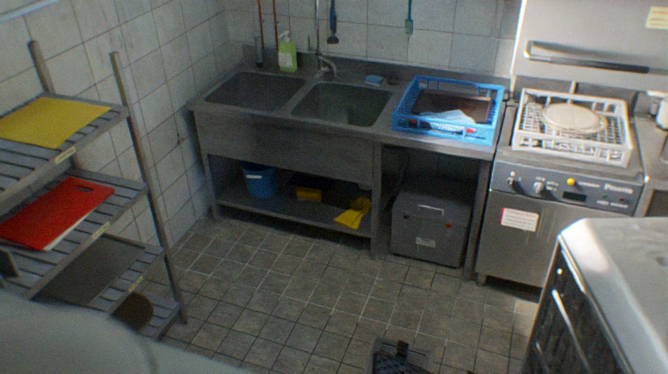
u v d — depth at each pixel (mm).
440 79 3011
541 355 2260
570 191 2461
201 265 3205
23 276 1848
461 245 3010
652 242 1859
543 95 2943
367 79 3196
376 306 2916
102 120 1997
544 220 2596
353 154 2836
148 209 3040
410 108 2905
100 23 2446
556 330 2086
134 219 2938
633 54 2061
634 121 2834
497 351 2661
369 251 3282
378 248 3197
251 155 3094
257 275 3127
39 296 2272
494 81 3036
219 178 3736
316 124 2786
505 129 2746
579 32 2086
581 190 2439
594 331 1769
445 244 3046
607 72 2130
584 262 1858
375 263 3194
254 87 3442
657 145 2567
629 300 1653
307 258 3240
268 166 3511
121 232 2855
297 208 3322
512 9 2805
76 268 2406
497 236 2744
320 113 3339
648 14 1971
